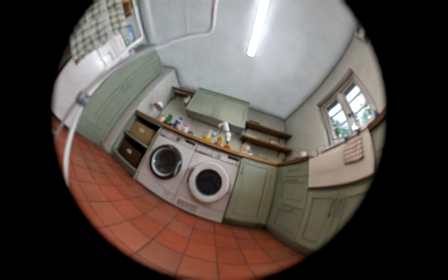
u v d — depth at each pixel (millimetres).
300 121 1581
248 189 923
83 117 546
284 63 1222
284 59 1175
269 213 739
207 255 222
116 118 1133
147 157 1038
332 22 394
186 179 965
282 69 1310
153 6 906
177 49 1619
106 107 914
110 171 591
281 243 315
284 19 749
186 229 457
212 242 372
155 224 359
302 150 1285
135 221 272
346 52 509
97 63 540
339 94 799
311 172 526
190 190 870
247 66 1514
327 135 918
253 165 1082
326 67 902
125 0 214
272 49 1139
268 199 842
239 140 1863
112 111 1040
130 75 1197
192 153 1142
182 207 781
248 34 1096
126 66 1057
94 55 455
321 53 812
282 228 442
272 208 751
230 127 1823
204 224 622
